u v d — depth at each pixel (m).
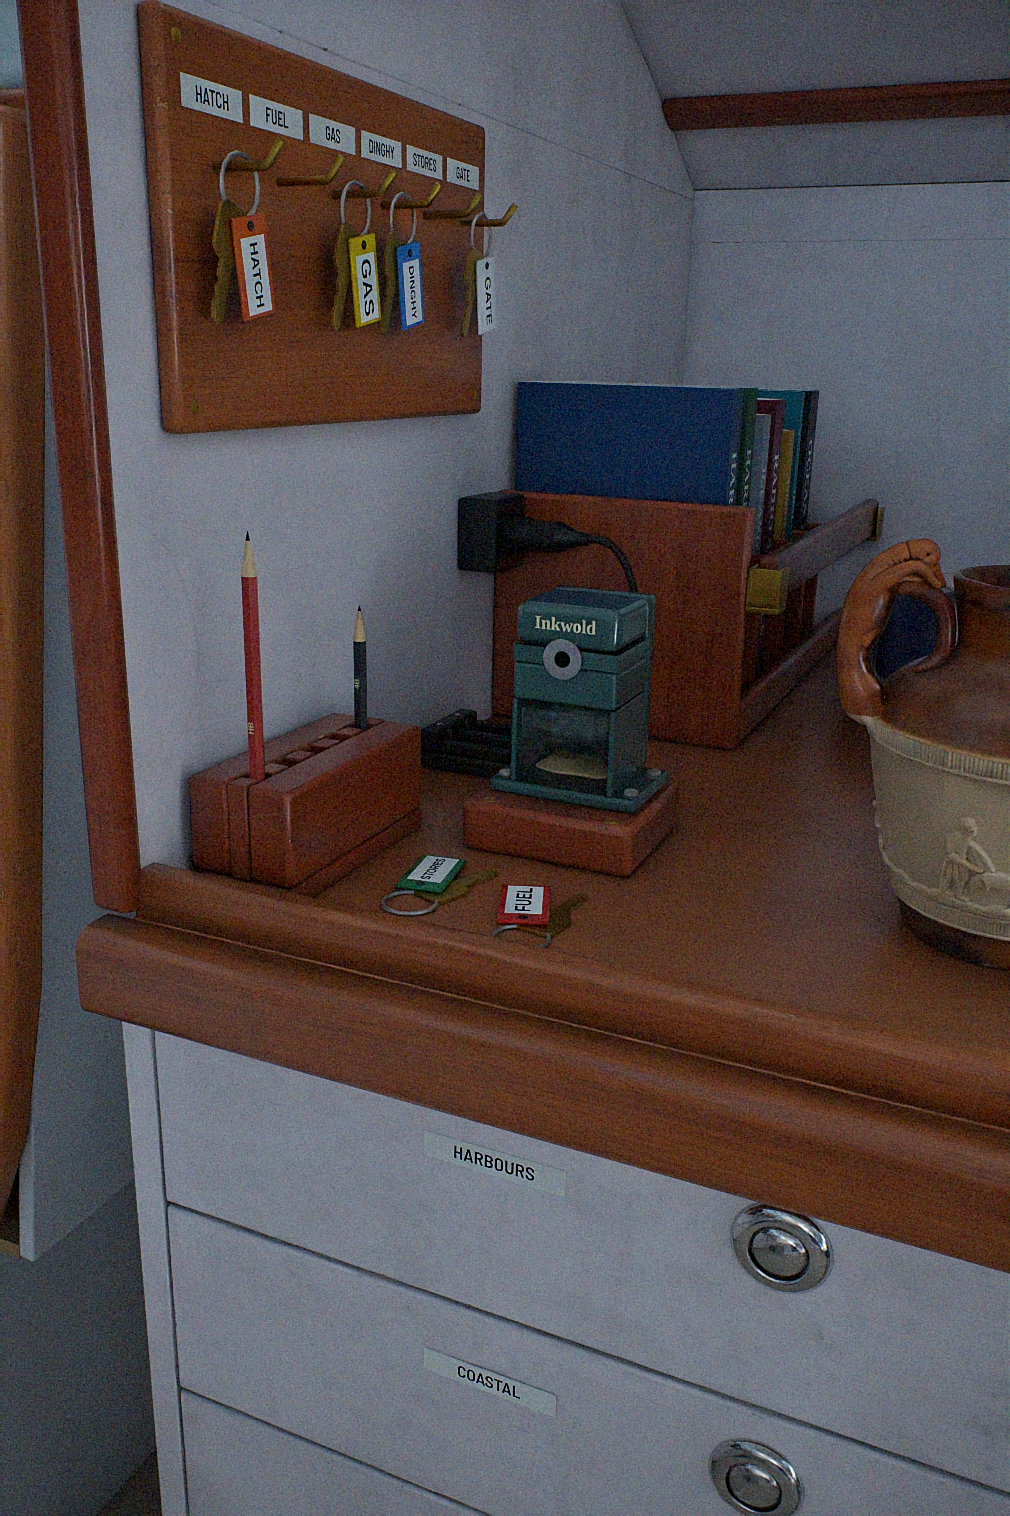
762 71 1.047
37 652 0.735
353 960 0.563
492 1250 0.582
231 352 0.597
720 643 0.873
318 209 0.644
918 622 0.992
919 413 1.197
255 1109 0.621
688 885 0.663
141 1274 1.266
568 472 0.905
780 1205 0.478
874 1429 0.523
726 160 1.173
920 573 0.560
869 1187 0.460
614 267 1.063
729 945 0.597
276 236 0.616
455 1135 0.573
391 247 0.687
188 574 0.611
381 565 0.780
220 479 0.623
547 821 0.679
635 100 1.050
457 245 0.783
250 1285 0.657
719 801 0.791
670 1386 0.561
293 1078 0.605
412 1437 0.638
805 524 1.126
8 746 0.738
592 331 1.039
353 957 0.563
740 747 0.902
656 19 1.007
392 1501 0.658
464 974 0.541
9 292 0.650
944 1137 0.454
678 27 1.012
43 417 0.692
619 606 0.667
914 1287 0.498
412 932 0.551
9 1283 1.092
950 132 1.073
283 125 0.607
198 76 0.549
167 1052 0.635
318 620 0.723
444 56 0.759
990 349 1.158
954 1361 0.499
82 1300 1.186
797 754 0.889
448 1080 0.527
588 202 0.992
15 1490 1.139
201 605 0.624
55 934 0.841
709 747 0.901
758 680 0.968
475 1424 0.618
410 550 0.811
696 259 1.243
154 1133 0.656
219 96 0.562
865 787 0.824
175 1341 0.699
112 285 0.537
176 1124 0.647
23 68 0.500
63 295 0.521
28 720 0.743
